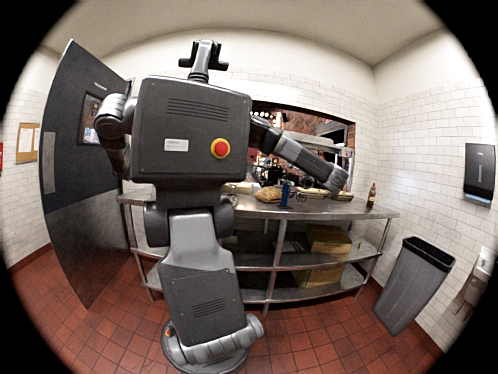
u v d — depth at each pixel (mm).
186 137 291
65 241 468
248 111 359
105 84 690
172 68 1064
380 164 1299
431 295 314
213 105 306
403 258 677
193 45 326
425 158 699
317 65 1124
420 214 744
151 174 267
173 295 273
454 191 403
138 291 933
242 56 1087
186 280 304
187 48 1026
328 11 577
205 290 317
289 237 1238
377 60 950
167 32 923
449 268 254
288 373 432
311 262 874
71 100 407
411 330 368
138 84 1060
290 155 464
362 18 487
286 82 1157
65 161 494
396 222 1022
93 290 618
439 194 556
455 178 392
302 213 740
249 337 305
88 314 431
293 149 458
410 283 532
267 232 1317
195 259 334
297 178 4706
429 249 555
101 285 740
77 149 597
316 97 1192
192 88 270
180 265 311
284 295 935
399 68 717
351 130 1343
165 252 831
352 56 1092
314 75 1147
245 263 851
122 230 1255
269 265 845
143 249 799
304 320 880
